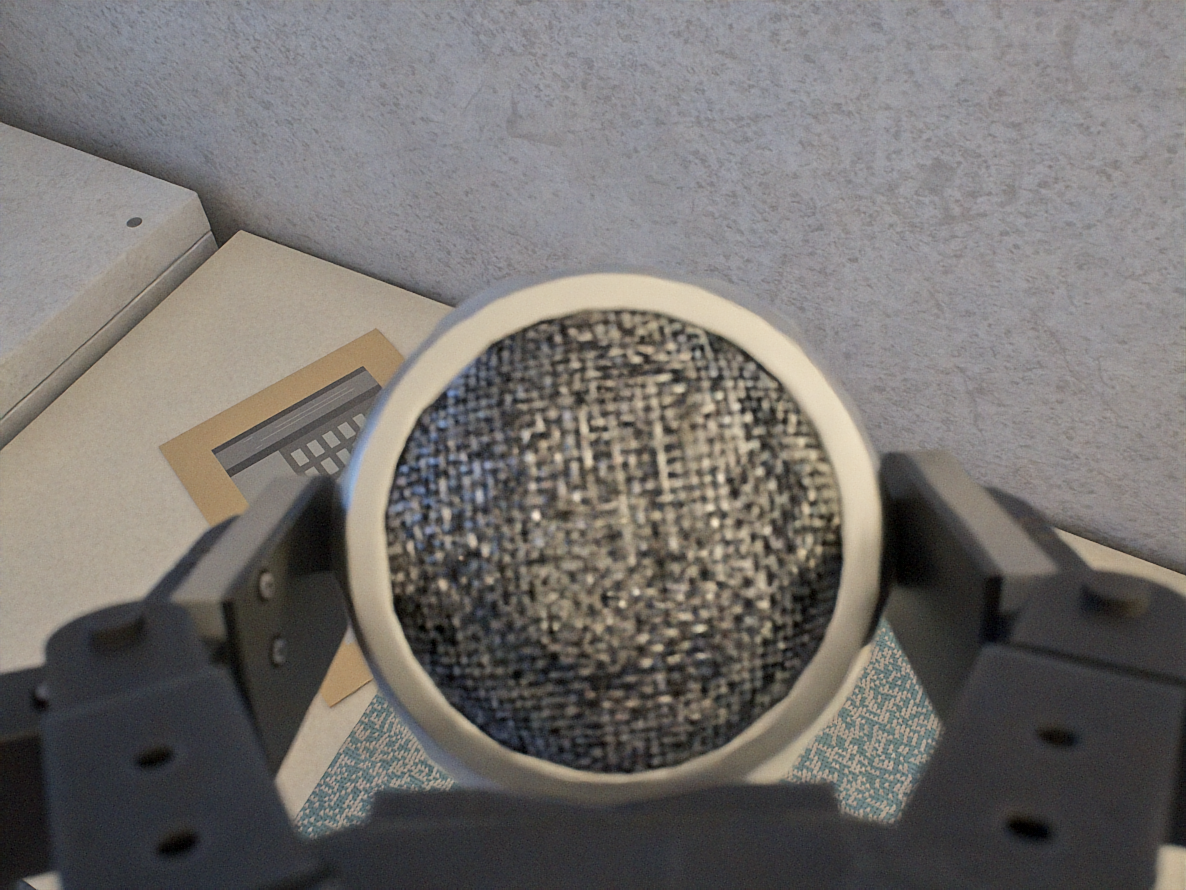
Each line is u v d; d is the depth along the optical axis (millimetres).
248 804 58
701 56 466
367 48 567
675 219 545
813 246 513
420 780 485
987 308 488
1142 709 62
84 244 681
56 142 756
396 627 117
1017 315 482
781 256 527
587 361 111
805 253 518
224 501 591
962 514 106
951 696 105
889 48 420
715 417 191
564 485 105
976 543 99
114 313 683
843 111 451
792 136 473
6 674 94
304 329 678
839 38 428
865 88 438
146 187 716
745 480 107
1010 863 51
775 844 61
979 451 557
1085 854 51
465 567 108
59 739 66
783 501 108
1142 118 391
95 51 694
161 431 629
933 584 109
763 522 107
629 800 68
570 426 107
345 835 65
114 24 663
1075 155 414
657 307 120
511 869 61
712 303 119
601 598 104
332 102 613
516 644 202
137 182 720
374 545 118
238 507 588
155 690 71
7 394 630
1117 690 64
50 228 693
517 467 107
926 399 549
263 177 703
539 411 108
